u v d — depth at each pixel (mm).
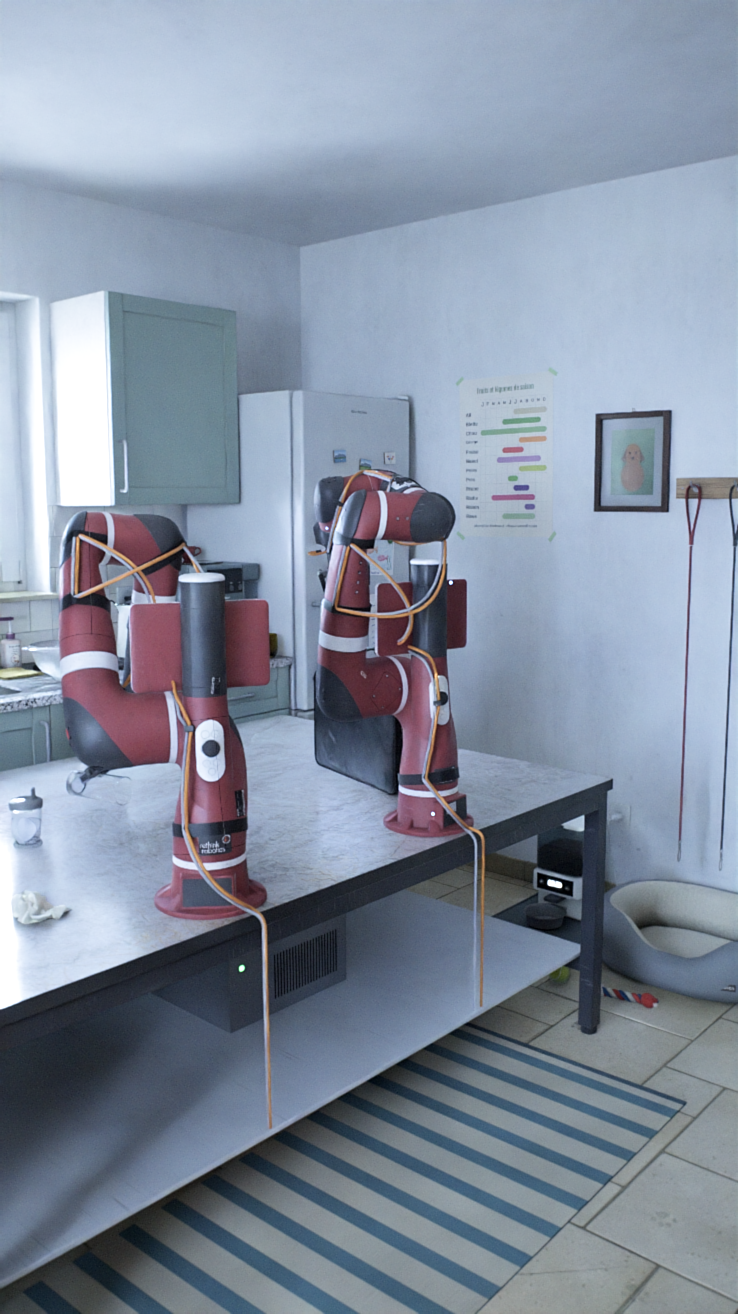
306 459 3793
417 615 2388
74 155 3305
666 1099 2614
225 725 1948
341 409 3903
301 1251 2082
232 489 3965
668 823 3732
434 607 2376
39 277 3674
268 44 2499
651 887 3591
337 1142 2448
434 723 2383
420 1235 2128
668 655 3664
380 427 4071
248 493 3981
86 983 1685
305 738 3367
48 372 3736
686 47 2509
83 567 2030
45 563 3822
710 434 3478
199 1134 2090
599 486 3747
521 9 2316
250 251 4374
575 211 3706
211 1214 2193
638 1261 2053
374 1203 2229
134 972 1754
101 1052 2405
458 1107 2590
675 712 3670
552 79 2717
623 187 3578
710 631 3554
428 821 2410
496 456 4036
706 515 3519
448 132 3126
